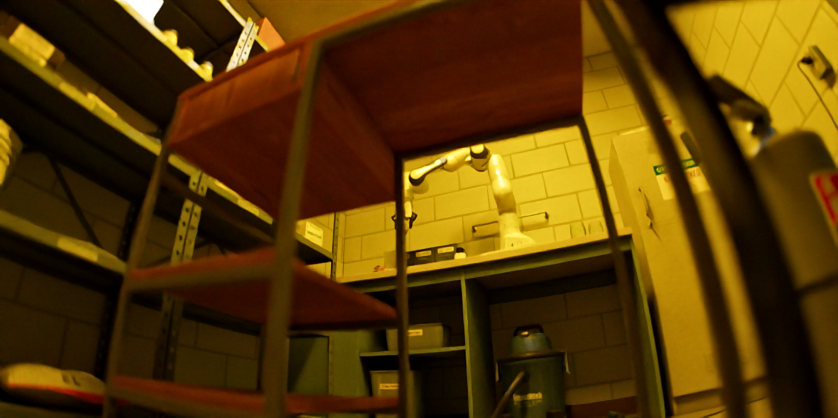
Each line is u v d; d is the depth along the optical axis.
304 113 0.653
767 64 1.224
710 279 0.330
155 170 0.784
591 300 2.098
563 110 0.995
